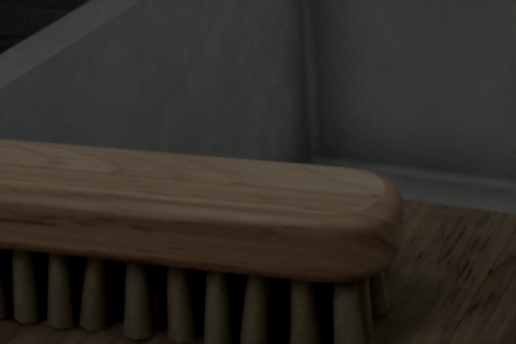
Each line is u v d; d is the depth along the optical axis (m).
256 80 1.023
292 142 1.097
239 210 0.387
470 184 1.084
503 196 1.063
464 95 1.066
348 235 0.378
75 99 0.798
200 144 0.950
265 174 0.406
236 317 0.414
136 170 0.413
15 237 0.409
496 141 1.070
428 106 1.082
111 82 0.833
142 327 0.411
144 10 0.861
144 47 0.865
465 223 0.470
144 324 0.411
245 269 0.390
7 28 2.825
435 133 1.088
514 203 1.051
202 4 0.931
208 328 0.404
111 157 0.423
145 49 0.867
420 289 0.431
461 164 1.088
